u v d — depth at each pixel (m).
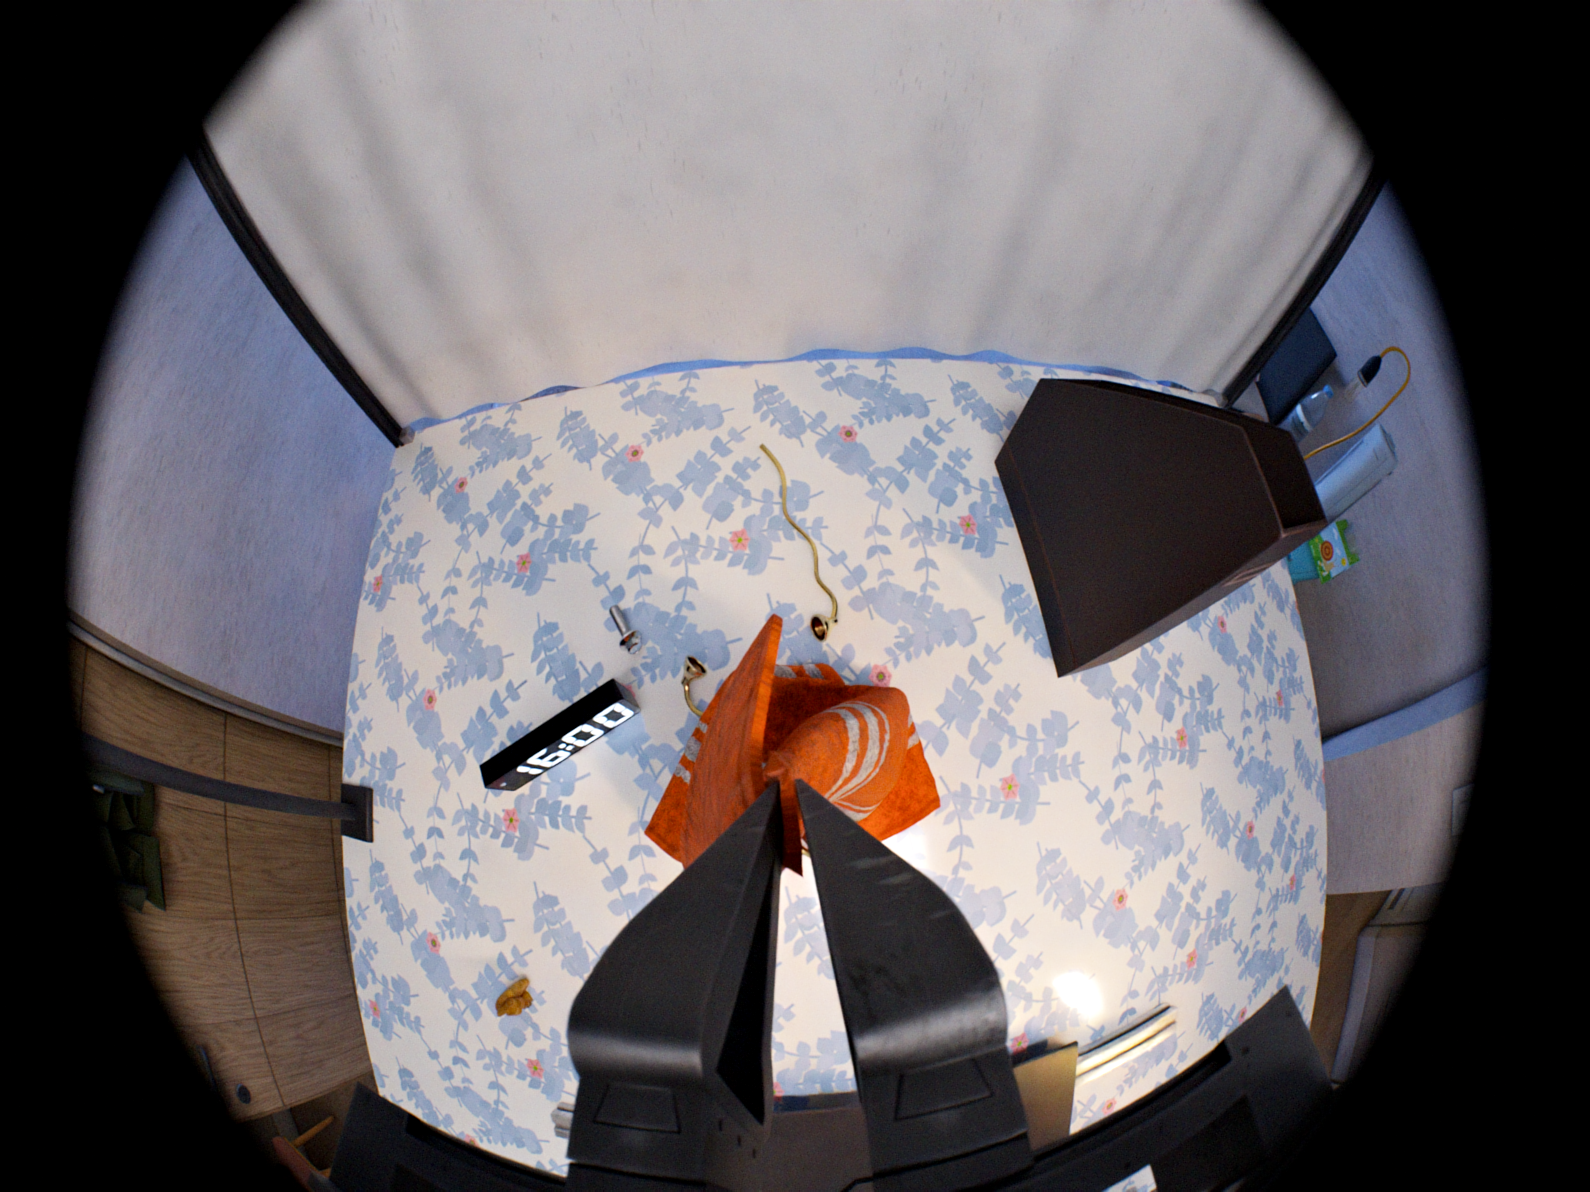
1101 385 0.416
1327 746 0.693
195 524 0.393
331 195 0.247
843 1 0.223
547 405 0.587
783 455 0.550
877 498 0.531
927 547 0.513
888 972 0.053
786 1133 0.302
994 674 0.469
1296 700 0.434
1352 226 0.184
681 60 0.268
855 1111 0.309
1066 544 0.423
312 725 0.729
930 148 0.347
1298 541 0.194
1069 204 0.384
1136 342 0.549
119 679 0.243
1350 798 0.483
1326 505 0.698
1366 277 0.407
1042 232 0.427
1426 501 0.375
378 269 0.353
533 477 0.552
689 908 0.073
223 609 0.470
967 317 0.540
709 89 0.295
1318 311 0.660
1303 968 0.297
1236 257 0.358
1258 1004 0.301
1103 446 0.344
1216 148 0.246
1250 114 0.182
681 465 0.549
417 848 0.414
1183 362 0.562
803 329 0.563
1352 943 0.815
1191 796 0.414
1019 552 0.510
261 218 0.212
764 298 0.508
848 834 0.090
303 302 0.328
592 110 0.293
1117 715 0.450
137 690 0.295
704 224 0.425
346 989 0.685
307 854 0.732
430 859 0.411
